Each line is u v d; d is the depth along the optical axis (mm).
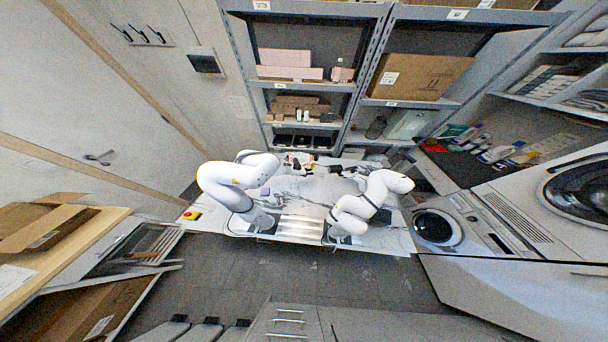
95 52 864
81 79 824
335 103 1270
